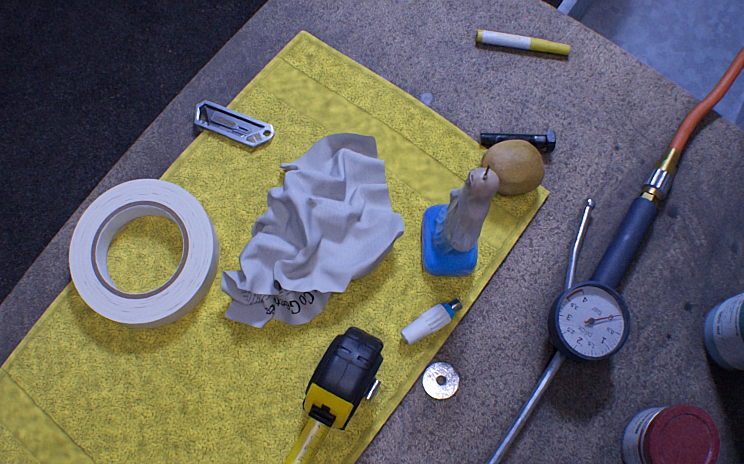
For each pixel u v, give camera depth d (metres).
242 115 0.551
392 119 0.559
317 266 0.495
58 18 1.652
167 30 1.633
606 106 0.572
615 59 0.590
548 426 0.480
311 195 0.504
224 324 0.499
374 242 0.497
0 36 1.635
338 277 0.483
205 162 0.544
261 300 0.491
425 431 0.479
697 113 0.552
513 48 0.591
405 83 0.576
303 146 0.549
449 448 0.475
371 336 0.449
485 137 0.544
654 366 0.495
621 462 0.470
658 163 0.535
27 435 0.466
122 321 0.473
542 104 0.571
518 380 0.492
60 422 0.471
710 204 0.542
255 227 0.505
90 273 0.485
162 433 0.471
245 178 0.539
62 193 1.479
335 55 0.580
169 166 0.547
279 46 0.588
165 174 0.540
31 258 1.425
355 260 0.494
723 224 0.536
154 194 0.507
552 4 1.675
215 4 1.660
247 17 1.645
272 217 0.491
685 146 0.561
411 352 0.494
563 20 0.604
